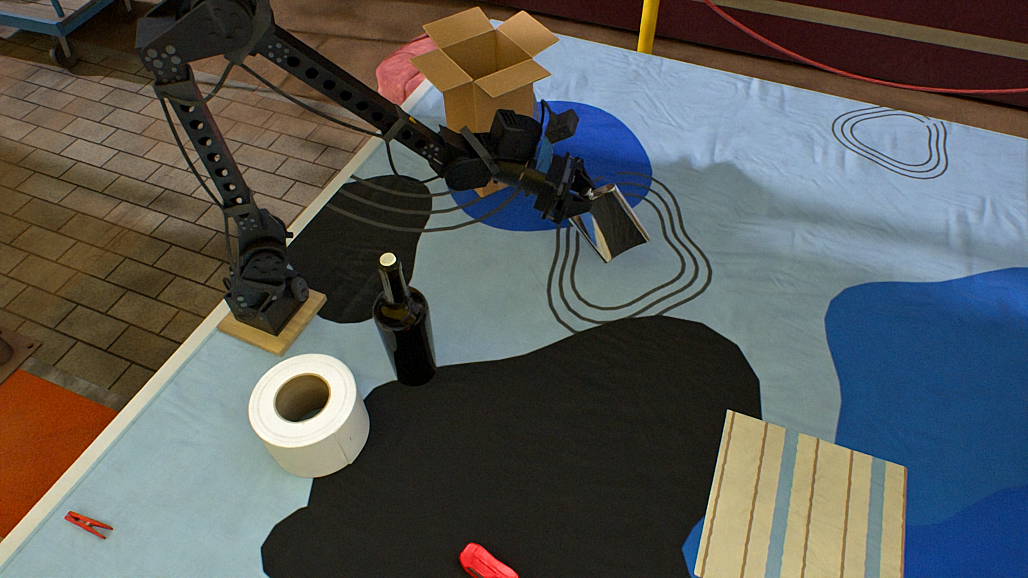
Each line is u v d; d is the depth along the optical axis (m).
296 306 1.173
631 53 1.686
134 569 0.924
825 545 0.922
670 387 1.084
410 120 0.968
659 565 0.912
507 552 0.927
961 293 1.190
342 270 1.256
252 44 0.784
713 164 1.418
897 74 2.779
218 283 2.233
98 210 2.465
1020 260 1.235
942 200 1.336
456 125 1.309
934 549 0.917
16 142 2.726
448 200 1.368
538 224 1.320
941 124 1.484
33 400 1.969
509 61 1.272
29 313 2.171
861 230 1.290
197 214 2.441
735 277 1.224
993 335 1.133
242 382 1.108
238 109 2.832
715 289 1.208
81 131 2.762
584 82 1.613
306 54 0.836
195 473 1.010
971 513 0.946
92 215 2.450
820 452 1.006
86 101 2.892
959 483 0.974
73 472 1.018
